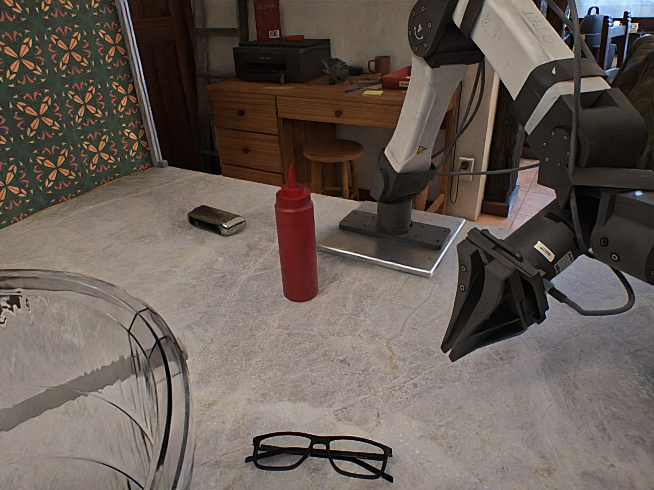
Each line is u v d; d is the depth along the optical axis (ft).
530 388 1.736
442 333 2.027
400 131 2.303
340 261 2.593
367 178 9.014
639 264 1.194
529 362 1.853
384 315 2.154
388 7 7.387
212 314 2.214
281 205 2.034
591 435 1.548
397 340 1.999
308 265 2.173
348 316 2.158
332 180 9.191
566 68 1.365
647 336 1.958
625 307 1.287
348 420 1.641
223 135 7.951
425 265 2.446
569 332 1.999
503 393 1.720
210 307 2.264
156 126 9.191
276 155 7.551
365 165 8.906
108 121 3.721
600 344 1.927
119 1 3.485
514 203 8.786
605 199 1.263
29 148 3.225
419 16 1.821
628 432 1.552
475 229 1.442
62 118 3.372
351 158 7.322
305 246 2.116
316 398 1.735
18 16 2.978
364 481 1.437
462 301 1.467
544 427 1.583
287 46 7.517
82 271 2.612
